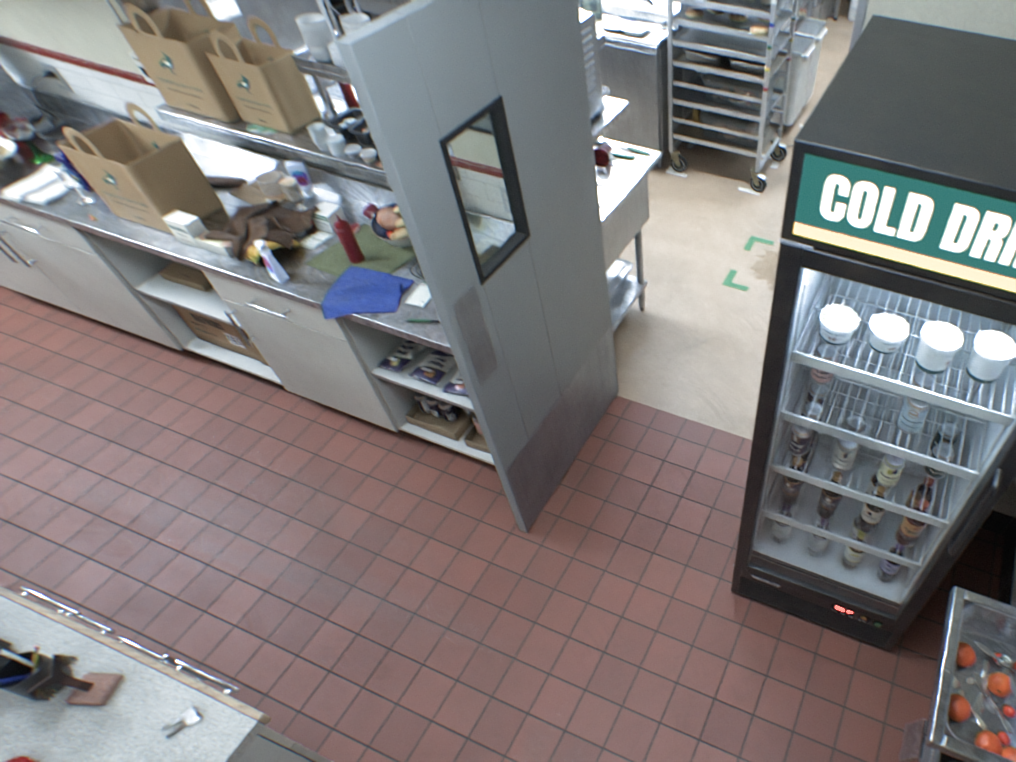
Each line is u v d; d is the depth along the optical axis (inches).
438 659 97.29
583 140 88.53
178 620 99.73
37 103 127.49
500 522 112.55
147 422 123.65
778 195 180.73
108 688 60.05
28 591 70.86
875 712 94.57
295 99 103.88
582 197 93.22
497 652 98.29
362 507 113.43
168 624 99.30
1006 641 72.37
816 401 82.55
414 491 115.90
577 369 109.85
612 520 113.60
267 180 112.80
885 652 100.29
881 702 95.50
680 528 113.05
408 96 57.70
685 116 188.65
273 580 104.30
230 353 129.57
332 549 108.13
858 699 95.68
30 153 117.73
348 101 130.47
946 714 62.65
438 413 119.33
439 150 63.42
